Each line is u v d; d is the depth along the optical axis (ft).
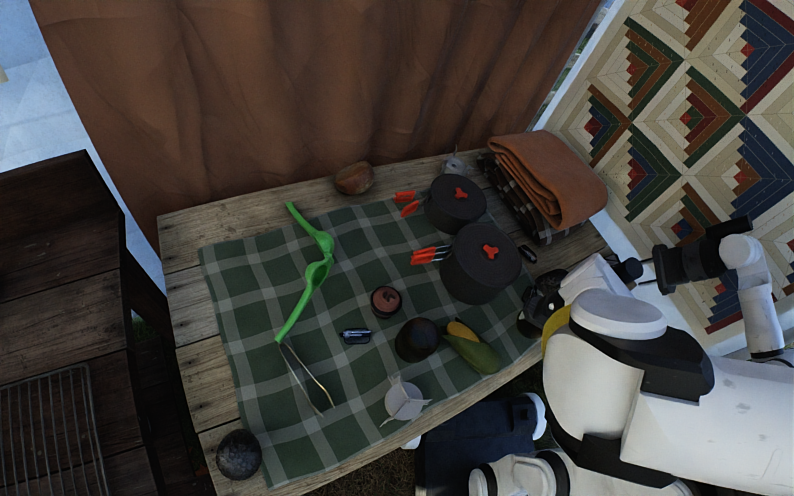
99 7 1.151
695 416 0.507
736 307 2.286
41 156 1.711
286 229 2.455
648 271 3.240
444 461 3.456
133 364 1.554
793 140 1.647
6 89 1.285
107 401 1.358
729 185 2.163
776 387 0.453
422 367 2.134
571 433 0.776
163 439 2.702
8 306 1.399
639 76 2.603
